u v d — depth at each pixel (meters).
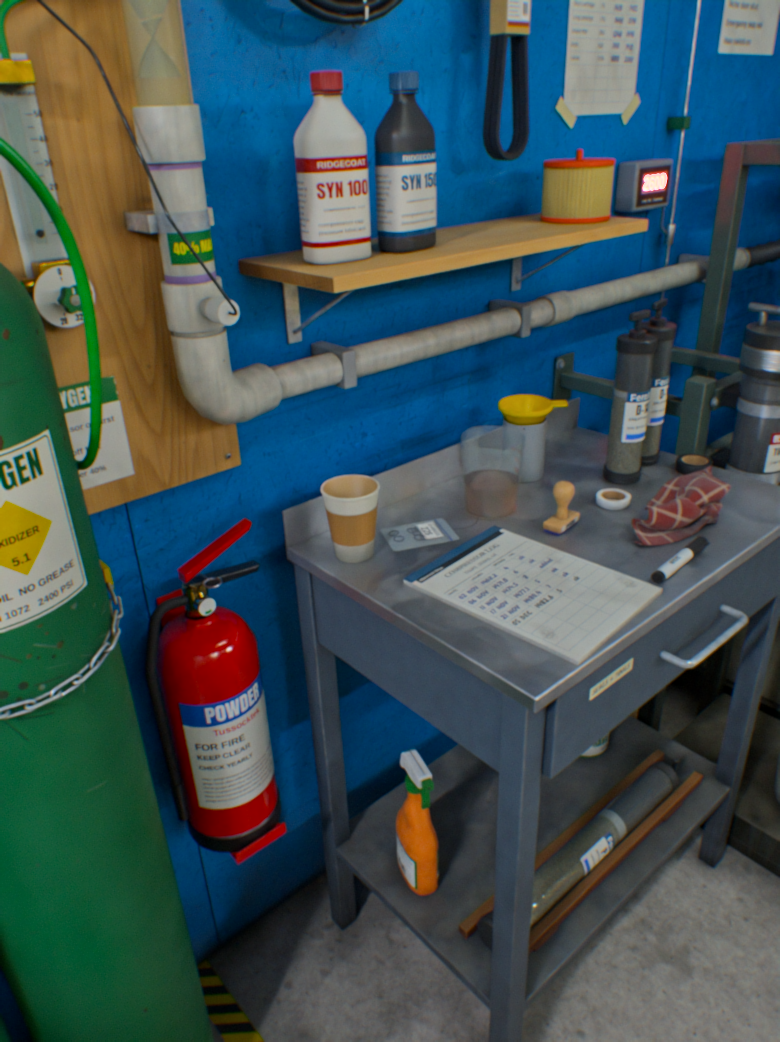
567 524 1.179
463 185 1.285
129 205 0.924
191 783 1.155
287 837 1.538
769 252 1.845
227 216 1.030
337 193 0.960
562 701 0.900
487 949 1.253
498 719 0.933
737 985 1.422
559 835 1.410
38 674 0.773
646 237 1.677
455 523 1.221
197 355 0.947
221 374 0.971
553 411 1.509
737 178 1.584
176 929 1.073
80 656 0.809
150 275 0.968
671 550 1.124
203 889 1.426
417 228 1.052
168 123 0.830
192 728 1.095
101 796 0.877
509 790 0.953
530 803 0.959
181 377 0.970
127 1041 1.036
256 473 1.199
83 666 0.815
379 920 1.562
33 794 0.820
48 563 0.749
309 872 1.623
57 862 0.868
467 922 1.263
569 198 1.261
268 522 1.246
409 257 1.025
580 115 1.416
